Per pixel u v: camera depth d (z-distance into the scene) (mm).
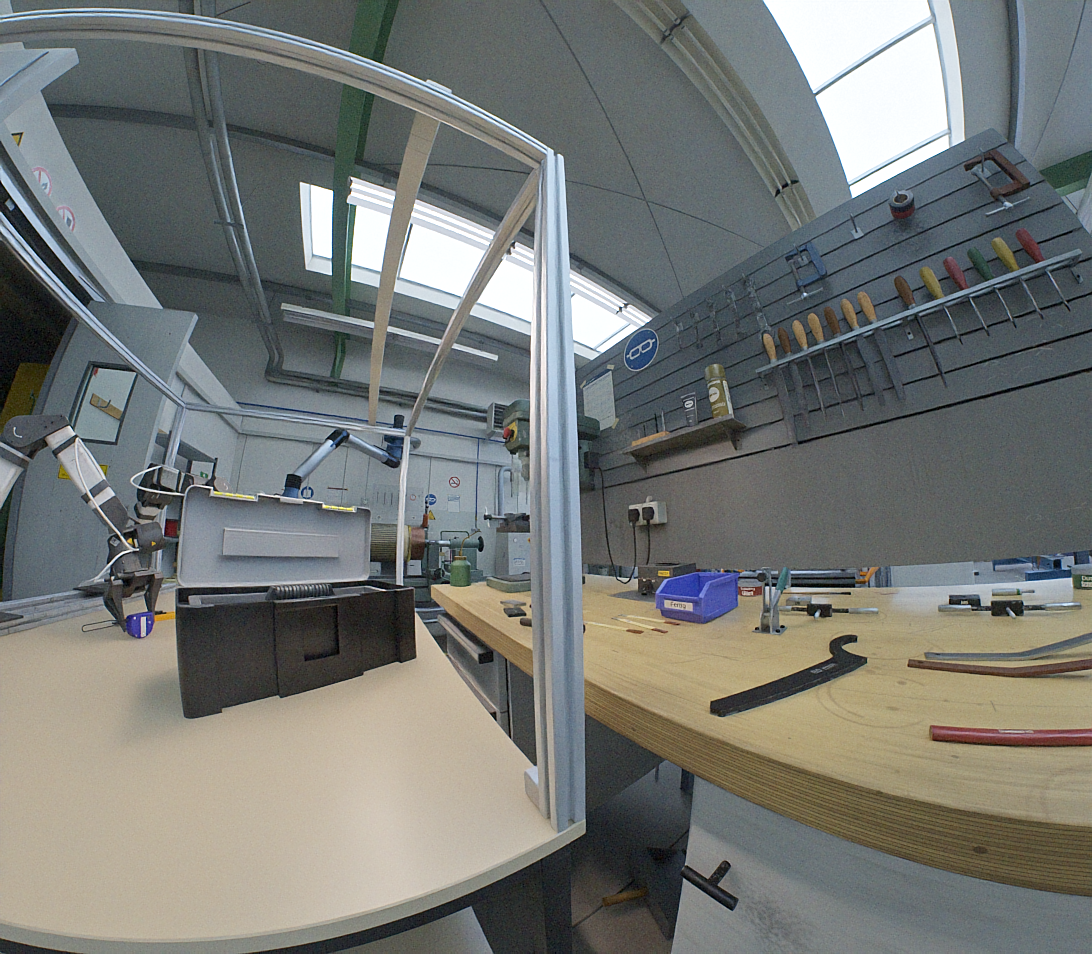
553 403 238
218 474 2606
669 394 1075
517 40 1030
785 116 1325
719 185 2056
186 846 72
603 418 1373
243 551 425
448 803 193
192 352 1769
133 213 1169
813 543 641
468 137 1687
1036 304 219
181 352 1030
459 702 383
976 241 299
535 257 292
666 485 1057
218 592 356
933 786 74
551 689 194
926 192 358
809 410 672
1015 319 269
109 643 256
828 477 625
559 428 246
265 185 1601
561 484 237
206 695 222
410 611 549
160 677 243
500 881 140
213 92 590
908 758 100
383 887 104
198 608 242
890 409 507
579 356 5139
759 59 986
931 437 434
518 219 427
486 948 239
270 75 830
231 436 2842
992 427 330
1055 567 1216
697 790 209
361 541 679
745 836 161
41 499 498
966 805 53
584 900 443
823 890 98
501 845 154
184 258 1903
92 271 581
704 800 201
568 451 239
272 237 2131
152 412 915
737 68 1085
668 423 1072
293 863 99
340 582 574
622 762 709
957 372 382
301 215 2015
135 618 317
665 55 1094
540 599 222
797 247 669
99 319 696
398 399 4371
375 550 2327
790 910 106
